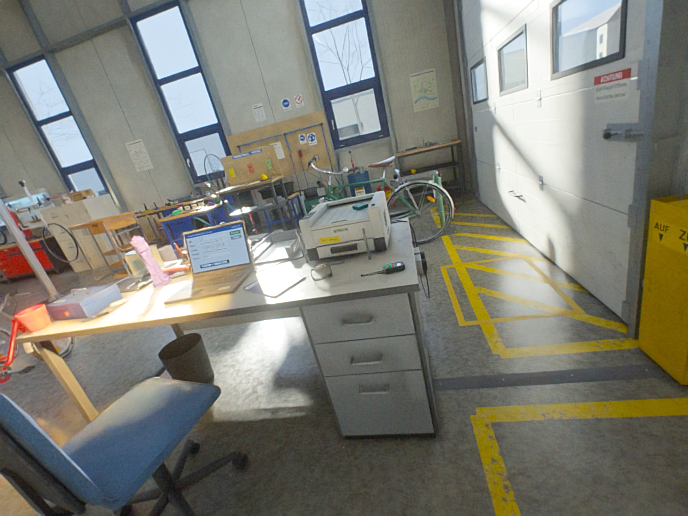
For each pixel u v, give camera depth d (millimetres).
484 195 4059
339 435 1399
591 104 1589
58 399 2199
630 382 1310
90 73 5846
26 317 1357
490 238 3075
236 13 5123
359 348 1150
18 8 5618
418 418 1230
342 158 5709
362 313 1093
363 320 1102
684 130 1164
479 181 4192
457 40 4415
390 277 1068
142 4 5287
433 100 5143
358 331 1123
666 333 1259
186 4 5143
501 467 1120
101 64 5755
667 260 1191
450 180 5140
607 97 1461
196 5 5170
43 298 5041
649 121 1199
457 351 1719
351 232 1306
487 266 2552
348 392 1236
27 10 5510
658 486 966
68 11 5507
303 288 1153
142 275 1894
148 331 2911
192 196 6187
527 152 2477
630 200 1429
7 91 6229
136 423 1120
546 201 2289
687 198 1196
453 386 1499
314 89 5360
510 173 2947
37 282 6429
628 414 1190
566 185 1969
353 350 1157
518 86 2421
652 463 1025
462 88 4600
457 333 1860
